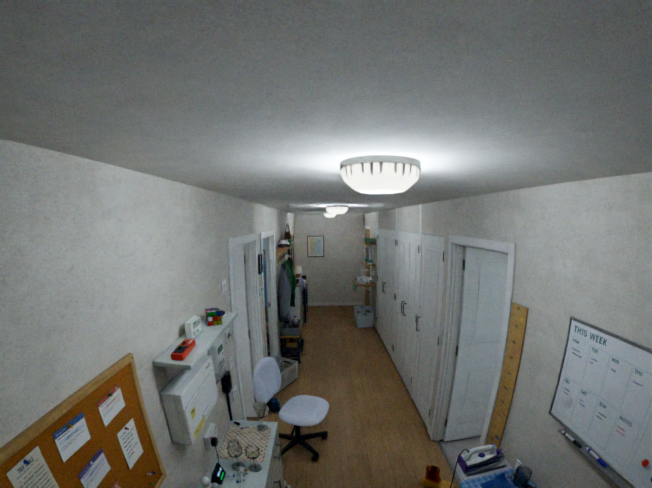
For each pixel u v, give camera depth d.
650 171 0.649
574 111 0.385
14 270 0.430
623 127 0.390
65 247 0.602
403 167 0.893
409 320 3.804
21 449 0.350
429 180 1.395
